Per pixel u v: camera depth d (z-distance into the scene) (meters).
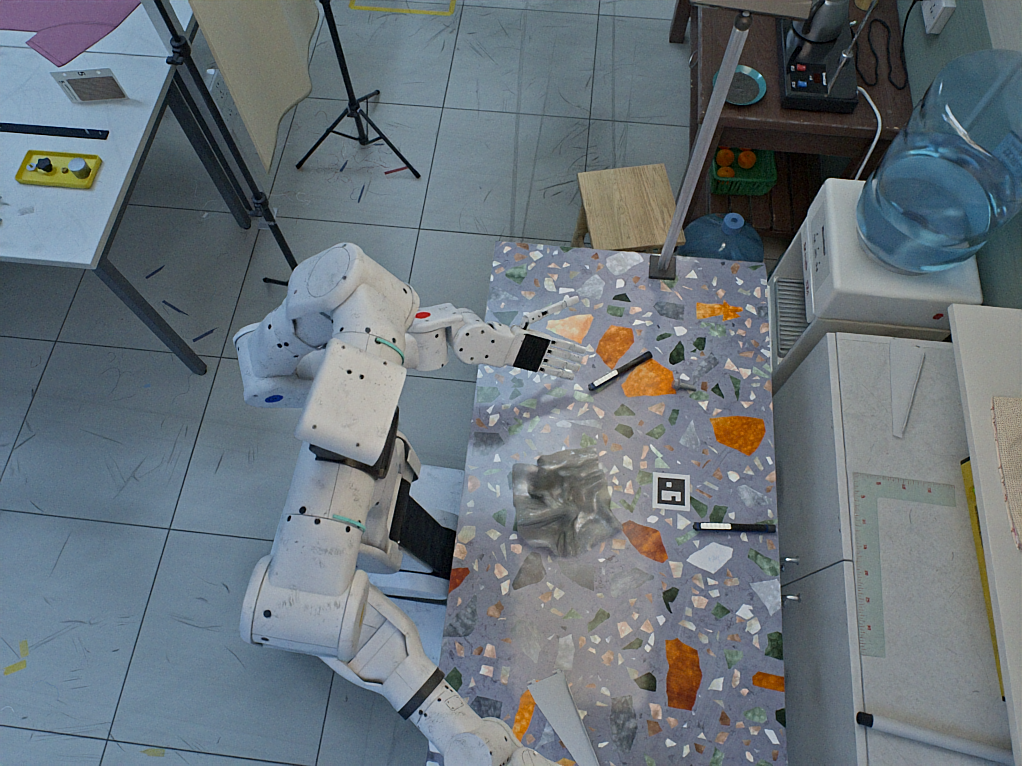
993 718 1.274
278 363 1.140
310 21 2.167
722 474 1.500
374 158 2.871
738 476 1.498
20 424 2.427
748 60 2.093
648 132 2.913
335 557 0.870
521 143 2.895
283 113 2.065
